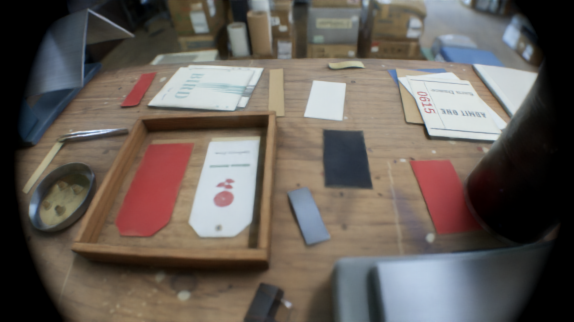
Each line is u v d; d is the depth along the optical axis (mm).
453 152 277
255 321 168
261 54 1487
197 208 234
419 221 224
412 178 256
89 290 188
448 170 260
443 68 398
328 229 223
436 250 205
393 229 220
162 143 295
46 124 333
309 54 1828
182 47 1782
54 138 321
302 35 2574
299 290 190
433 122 304
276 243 216
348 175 261
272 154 250
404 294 136
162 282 195
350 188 250
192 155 281
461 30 2700
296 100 349
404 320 127
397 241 213
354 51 1791
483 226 213
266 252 185
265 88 371
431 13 3058
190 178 259
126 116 342
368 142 292
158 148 287
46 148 308
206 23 1654
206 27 1675
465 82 364
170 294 189
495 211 196
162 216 228
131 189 250
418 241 212
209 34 1719
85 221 204
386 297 136
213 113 296
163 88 375
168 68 427
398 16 1589
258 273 200
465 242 208
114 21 2623
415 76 375
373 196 243
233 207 233
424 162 268
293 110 335
